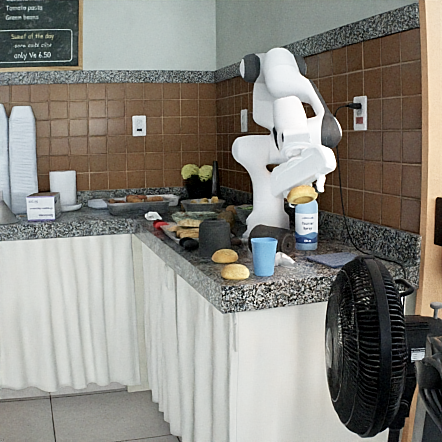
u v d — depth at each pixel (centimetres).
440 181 155.1
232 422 152.8
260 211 204.2
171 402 224.1
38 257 254.1
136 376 279.5
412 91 157.3
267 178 201.4
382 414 95.6
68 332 263.3
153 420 251.0
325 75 205.3
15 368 257.0
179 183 329.0
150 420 250.9
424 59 149.9
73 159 308.0
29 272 256.0
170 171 326.4
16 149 282.1
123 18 305.8
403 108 162.3
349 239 193.7
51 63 296.2
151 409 262.2
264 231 171.2
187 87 322.5
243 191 295.2
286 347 153.1
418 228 159.8
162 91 318.3
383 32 165.3
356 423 100.6
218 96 324.1
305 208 181.0
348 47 188.2
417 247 157.9
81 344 266.6
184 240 192.3
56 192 274.0
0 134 278.6
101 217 267.1
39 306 256.8
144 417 253.8
